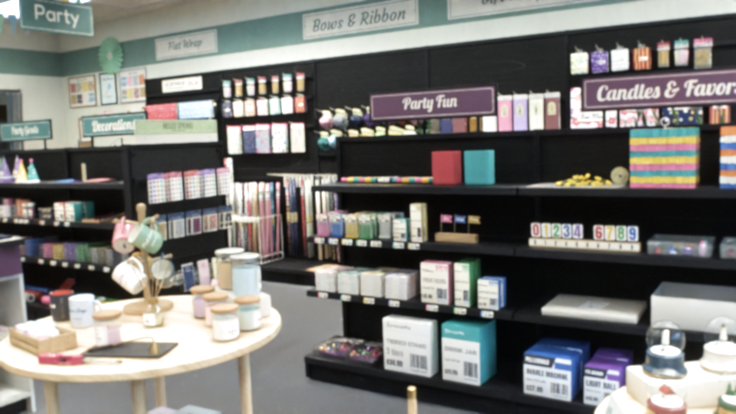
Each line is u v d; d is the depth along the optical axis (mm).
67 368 1818
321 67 6448
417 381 3378
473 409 3271
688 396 1407
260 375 3906
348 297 3609
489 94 3478
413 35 5980
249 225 6704
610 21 5081
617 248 2940
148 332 2148
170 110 7479
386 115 3818
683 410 1298
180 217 4611
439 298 3343
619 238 2949
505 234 3513
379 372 3498
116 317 1958
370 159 3907
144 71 7888
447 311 3297
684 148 2783
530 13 5401
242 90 7011
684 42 4677
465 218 3626
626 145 3144
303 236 6680
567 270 3358
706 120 4730
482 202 3564
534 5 5365
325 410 3367
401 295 3457
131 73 8014
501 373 3374
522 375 3334
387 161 3848
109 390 3737
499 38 5467
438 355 3690
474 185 3335
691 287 2994
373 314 4010
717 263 2660
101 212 5293
